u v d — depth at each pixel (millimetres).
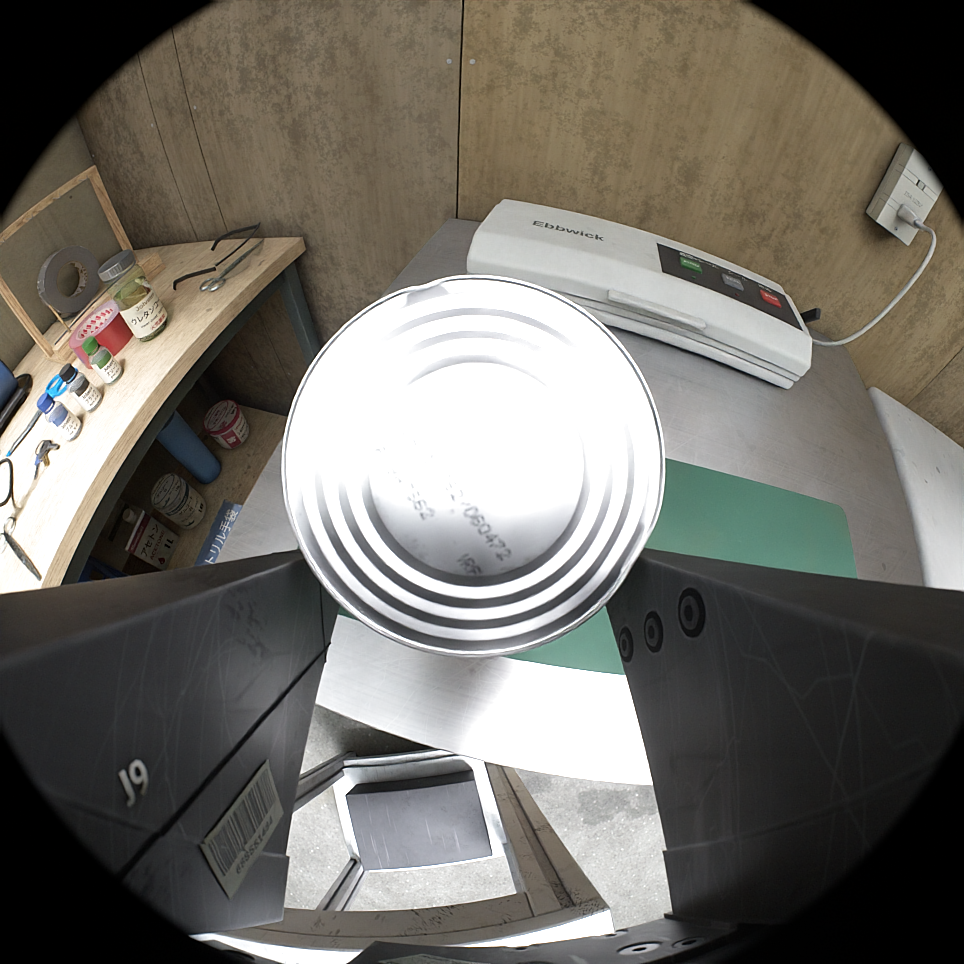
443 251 436
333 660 206
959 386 344
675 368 348
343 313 721
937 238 215
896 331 361
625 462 73
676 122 295
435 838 547
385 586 72
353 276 634
